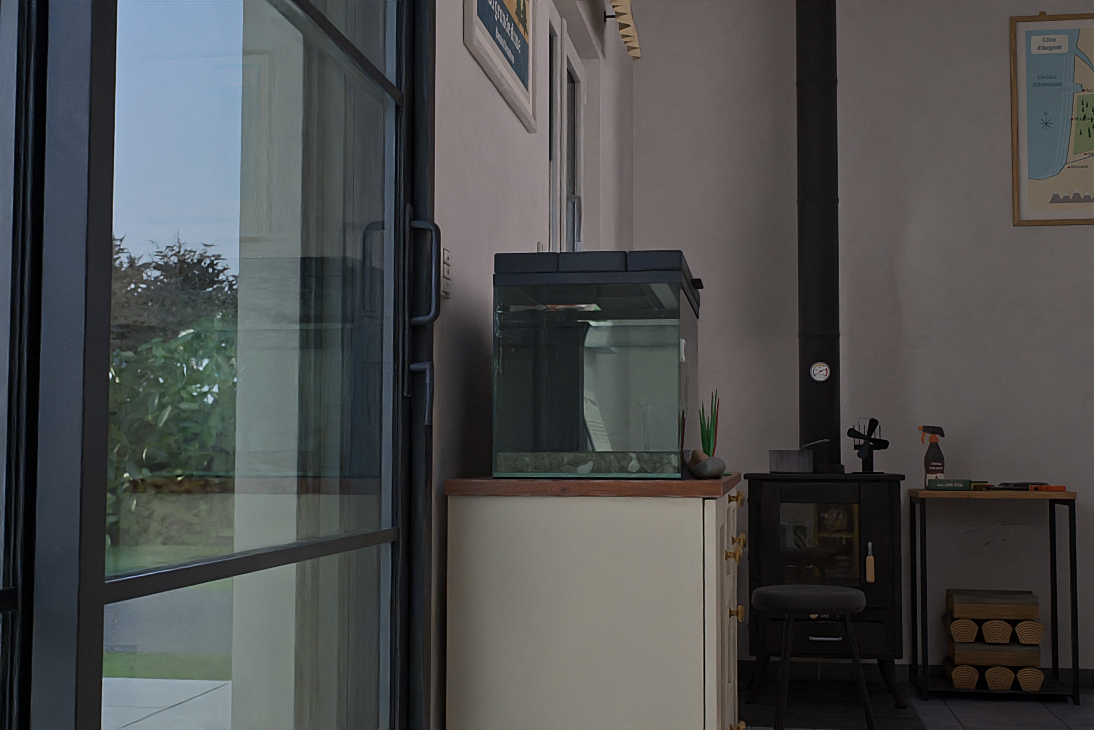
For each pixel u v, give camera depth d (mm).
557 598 2259
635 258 2286
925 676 5092
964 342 5547
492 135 2824
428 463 2221
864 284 5621
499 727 2260
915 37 5652
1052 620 5379
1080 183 5508
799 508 5345
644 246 5767
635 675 2232
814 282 5268
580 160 4551
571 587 2257
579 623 2251
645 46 5819
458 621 2282
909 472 5548
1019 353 5513
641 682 2230
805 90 5331
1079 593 5422
